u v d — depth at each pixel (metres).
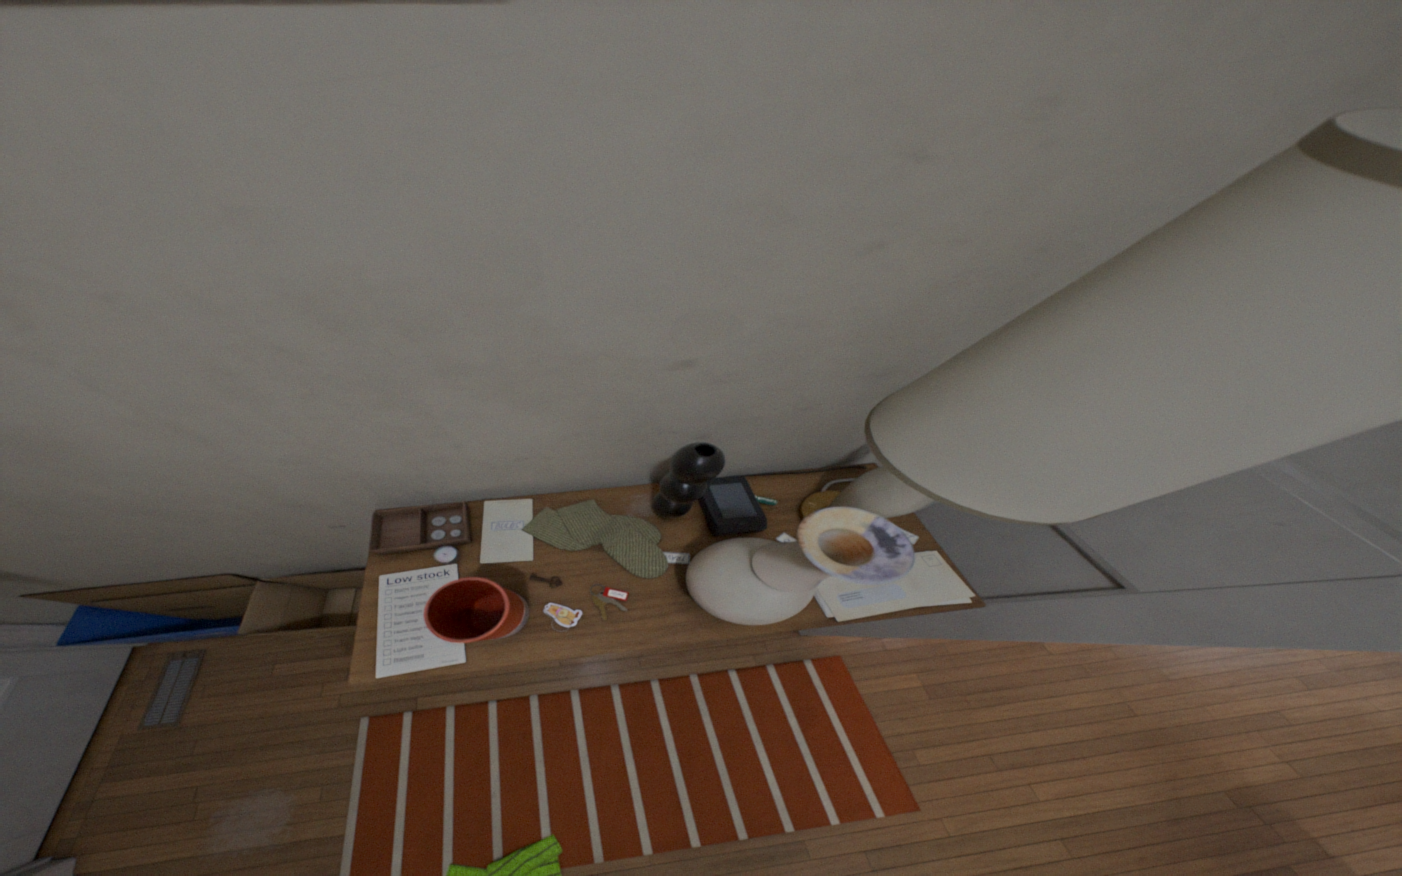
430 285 0.245
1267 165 0.165
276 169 0.179
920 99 0.182
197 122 0.161
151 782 0.995
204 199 0.187
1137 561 0.435
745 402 0.427
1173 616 0.420
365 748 1.034
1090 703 1.102
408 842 0.927
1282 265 0.154
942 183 0.221
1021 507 0.283
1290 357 0.163
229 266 0.219
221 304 0.241
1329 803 0.976
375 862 0.907
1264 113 0.205
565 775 1.002
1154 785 0.996
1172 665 1.161
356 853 0.916
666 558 0.517
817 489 0.588
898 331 0.341
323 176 0.184
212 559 0.772
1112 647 1.190
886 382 0.421
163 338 0.260
